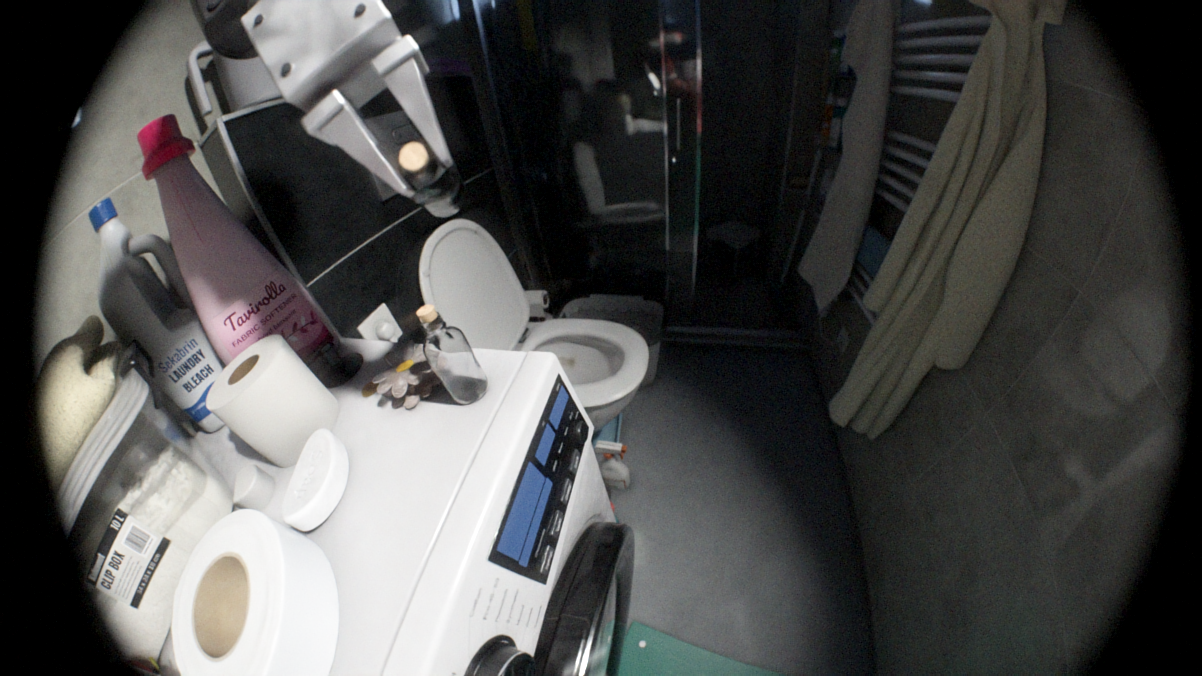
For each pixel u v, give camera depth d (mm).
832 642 592
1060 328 257
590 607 281
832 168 1117
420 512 206
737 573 794
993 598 276
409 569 174
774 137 1490
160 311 188
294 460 234
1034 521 252
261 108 269
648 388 1373
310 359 329
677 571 824
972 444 442
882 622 559
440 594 162
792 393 1261
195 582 94
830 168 1136
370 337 553
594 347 1080
